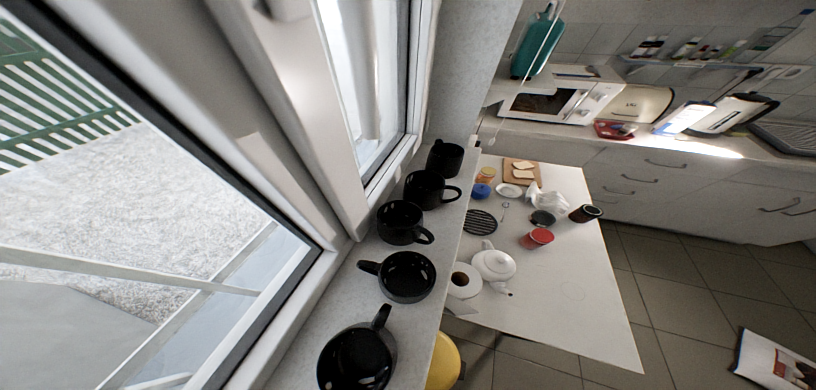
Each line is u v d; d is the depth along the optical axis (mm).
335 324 332
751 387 988
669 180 1174
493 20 386
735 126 1038
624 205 1427
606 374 1026
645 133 1103
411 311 344
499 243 769
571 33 1126
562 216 852
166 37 92
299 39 128
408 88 454
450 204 506
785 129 1062
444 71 486
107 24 81
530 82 570
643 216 1466
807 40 936
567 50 1191
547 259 723
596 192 1396
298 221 256
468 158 634
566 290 651
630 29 1055
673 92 1105
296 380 286
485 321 595
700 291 1289
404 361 299
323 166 198
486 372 1036
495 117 1248
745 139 1053
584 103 1047
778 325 1160
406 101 478
